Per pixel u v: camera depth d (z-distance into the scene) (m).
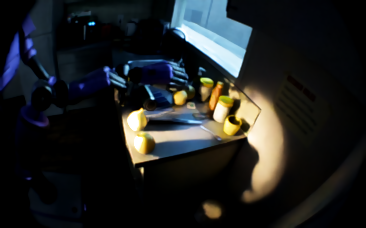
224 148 0.900
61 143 1.600
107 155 1.675
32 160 0.363
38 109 0.363
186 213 1.356
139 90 0.979
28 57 0.581
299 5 0.279
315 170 0.538
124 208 1.269
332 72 0.251
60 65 1.592
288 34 0.339
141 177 0.830
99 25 2.003
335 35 0.218
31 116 0.347
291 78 0.635
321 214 0.182
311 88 0.547
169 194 1.005
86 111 2.120
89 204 1.188
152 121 0.863
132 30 1.954
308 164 0.576
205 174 1.016
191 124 0.925
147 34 1.531
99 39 1.874
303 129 0.603
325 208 0.176
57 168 1.341
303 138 0.604
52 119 1.830
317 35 0.263
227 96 1.050
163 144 0.780
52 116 1.871
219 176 1.146
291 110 0.657
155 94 1.084
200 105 1.082
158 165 0.744
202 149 0.809
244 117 0.936
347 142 0.396
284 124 0.701
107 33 1.825
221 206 1.037
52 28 1.264
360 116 0.338
